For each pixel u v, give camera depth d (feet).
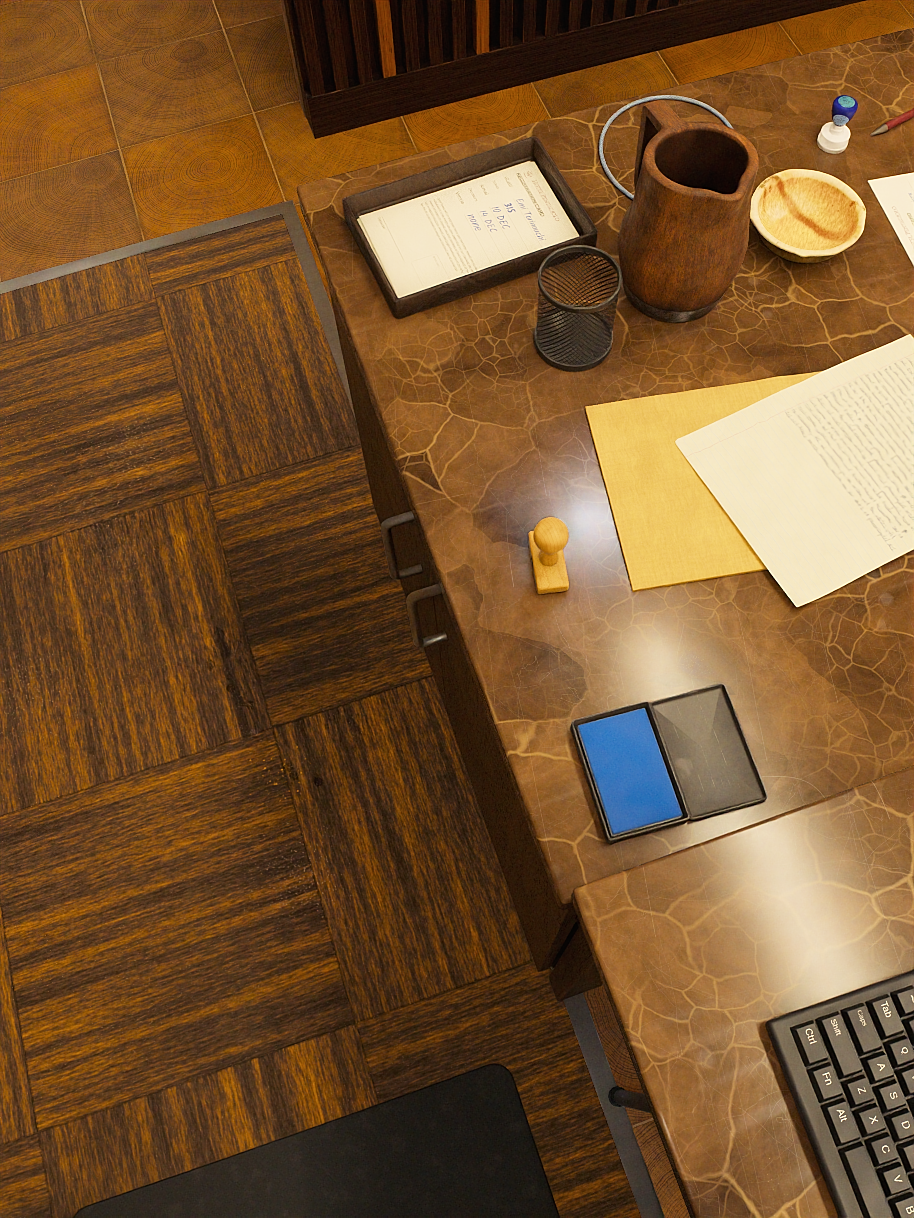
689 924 2.465
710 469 3.336
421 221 3.805
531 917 4.239
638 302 3.576
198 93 7.929
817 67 4.115
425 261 3.726
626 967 2.430
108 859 5.528
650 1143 4.887
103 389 6.795
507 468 3.382
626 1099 4.700
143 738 5.800
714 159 3.316
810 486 3.295
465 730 4.527
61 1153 4.943
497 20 7.337
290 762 5.717
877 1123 2.208
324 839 5.537
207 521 6.359
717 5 7.751
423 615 4.811
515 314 3.640
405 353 3.585
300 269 7.158
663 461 3.354
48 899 5.449
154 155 7.667
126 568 6.244
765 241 3.648
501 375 3.534
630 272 3.461
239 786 5.671
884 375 3.477
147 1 8.416
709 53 7.935
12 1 8.491
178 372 6.830
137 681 5.942
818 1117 2.237
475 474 3.377
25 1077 5.090
